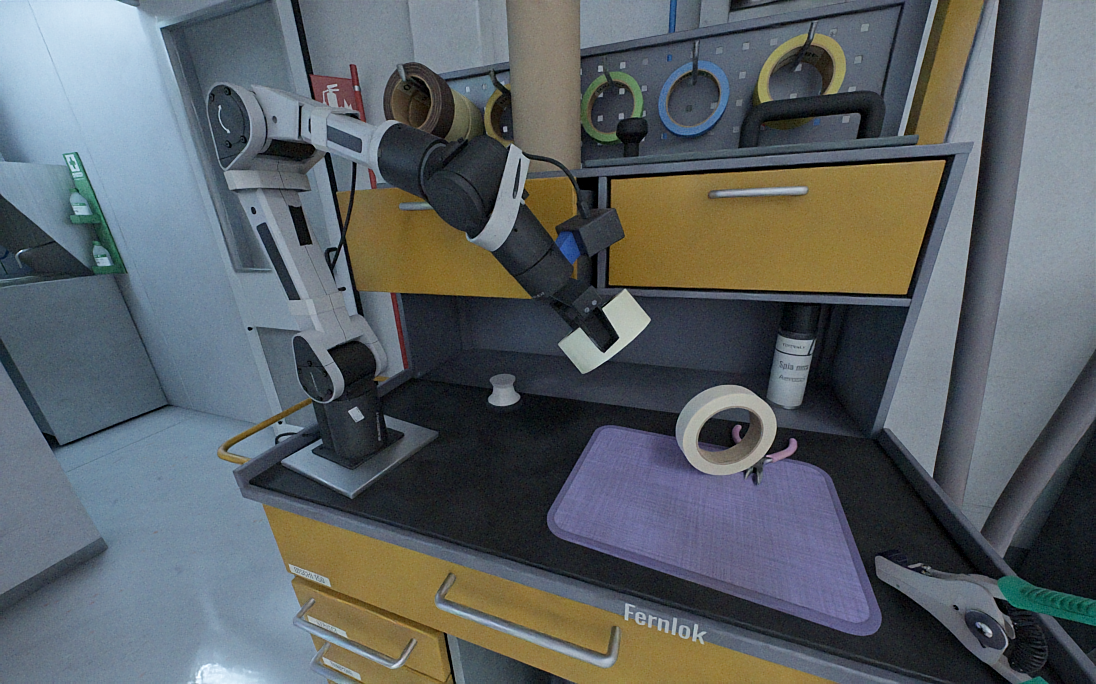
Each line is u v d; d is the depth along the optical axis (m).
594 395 0.707
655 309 0.786
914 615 0.312
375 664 0.556
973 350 0.470
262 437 2.389
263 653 1.207
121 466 2.159
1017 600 0.250
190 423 2.586
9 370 2.223
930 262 0.454
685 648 0.339
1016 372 1.138
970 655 0.284
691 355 0.793
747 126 0.514
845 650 0.290
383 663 0.471
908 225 0.451
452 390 0.732
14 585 1.395
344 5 1.436
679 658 0.346
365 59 1.479
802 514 0.410
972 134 1.001
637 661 0.366
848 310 0.649
